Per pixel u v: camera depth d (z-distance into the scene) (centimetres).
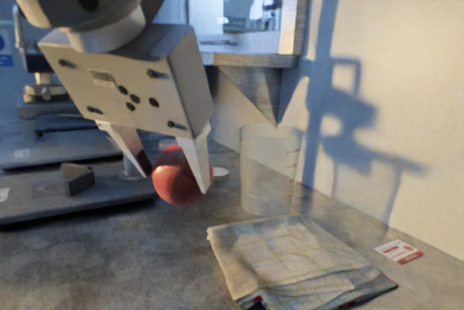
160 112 24.7
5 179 65.2
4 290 38.2
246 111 92.8
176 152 34.0
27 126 119.9
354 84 60.2
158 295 38.5
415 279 43.3
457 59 45.1
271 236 49.3
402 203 55.3
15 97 265.3
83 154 82.9
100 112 28.2
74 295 37.9
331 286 39.3
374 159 58.8
